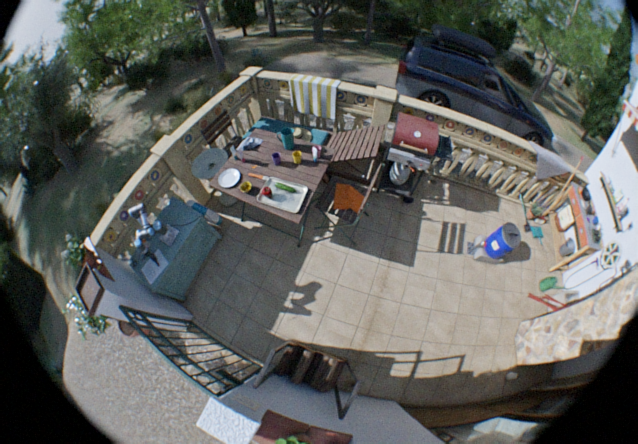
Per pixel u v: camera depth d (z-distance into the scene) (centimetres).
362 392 112.1
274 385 88.0
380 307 168.2
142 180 147.2
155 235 156.2
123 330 102.2
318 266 197.3
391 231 220.6
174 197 185.5
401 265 194.7
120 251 126.6
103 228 109.8
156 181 167.6
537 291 142.0
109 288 71.1
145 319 82.8
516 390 61.7
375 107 229.5
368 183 229.9
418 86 383.7
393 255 202.5
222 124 227.6
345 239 216.2
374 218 231.7
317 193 254.5
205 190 235.6
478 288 166.5
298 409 64.9
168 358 59.3
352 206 187.7
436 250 202.2
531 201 222.9
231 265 194.3
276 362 133.0
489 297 156.7
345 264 198.4
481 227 214.4
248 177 177.4
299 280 187.7
